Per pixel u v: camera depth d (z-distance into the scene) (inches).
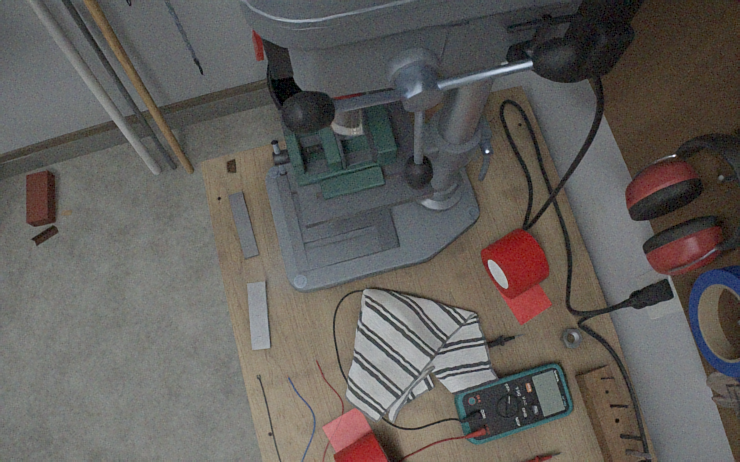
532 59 14.76
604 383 32.01
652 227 27.21
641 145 26.33
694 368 27.58
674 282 26.33
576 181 36.61
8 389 66.43
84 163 75.66
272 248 35.75
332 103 13.99
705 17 19.41
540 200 36.88
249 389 33.21
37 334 68.61
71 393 66.54
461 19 14.05
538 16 16.24
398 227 35.06
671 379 30.14
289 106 13.50
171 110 72.59
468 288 35.14
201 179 75.04
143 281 70.89
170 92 69.46
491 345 33.64
